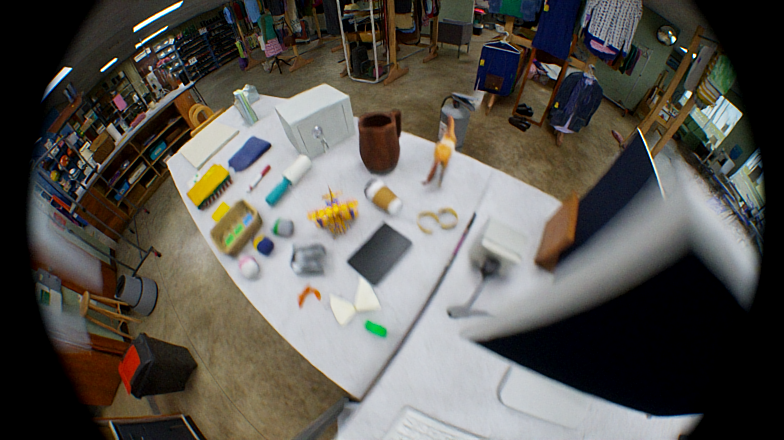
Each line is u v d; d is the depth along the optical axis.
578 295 0.088
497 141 2.066
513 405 0.266
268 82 3.440
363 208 0.622
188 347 1.006
